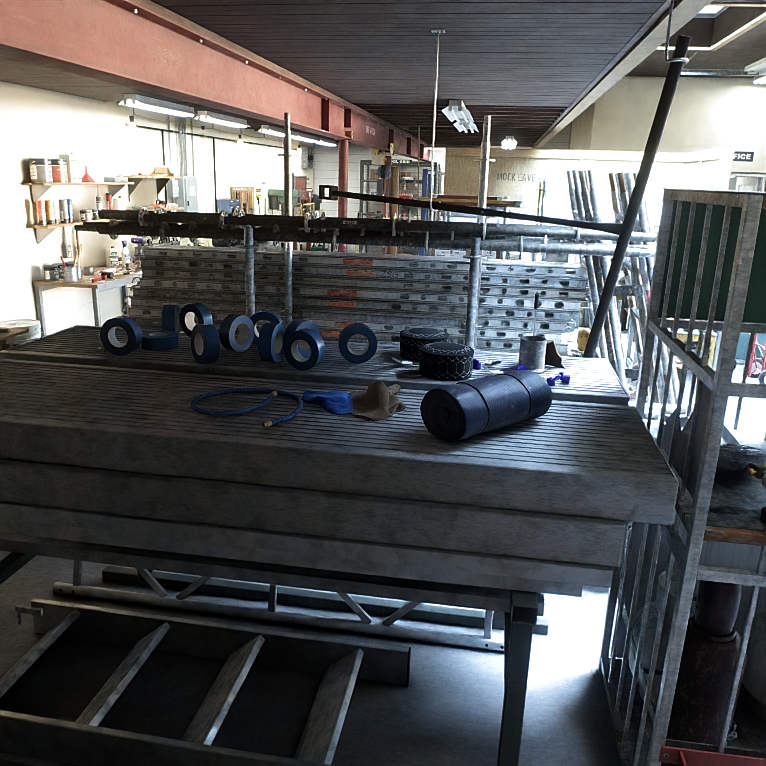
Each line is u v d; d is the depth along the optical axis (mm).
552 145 13376
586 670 2681
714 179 7128
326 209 14427
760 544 1626
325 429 1837
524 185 8709
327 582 2097
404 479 1675
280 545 1738
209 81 3421
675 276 2240
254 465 1732
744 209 1442
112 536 1825
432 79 4644
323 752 2102
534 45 3366
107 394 2080
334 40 3394
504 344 4683
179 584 3116
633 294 4076
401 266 4485
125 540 1822
